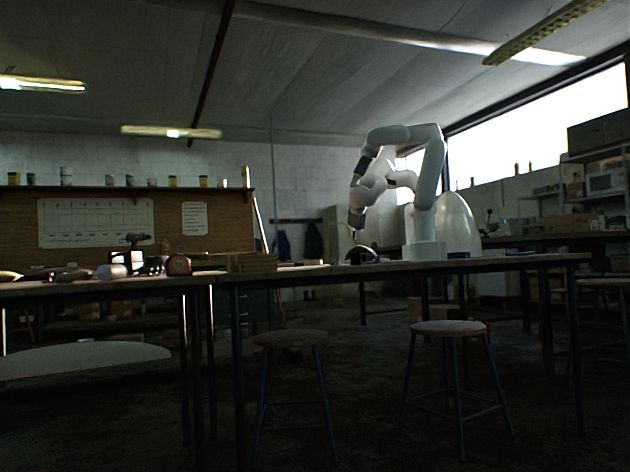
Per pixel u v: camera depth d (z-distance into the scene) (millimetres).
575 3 3838
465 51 5064
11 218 3300
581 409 1867
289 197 8745
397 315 5832
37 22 4043
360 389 2684
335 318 5848
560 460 1669
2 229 3276
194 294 1311
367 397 2526
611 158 5172
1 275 1674
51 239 3387
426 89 6155
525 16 4364
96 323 5290
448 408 2151
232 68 5181
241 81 5567
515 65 5526
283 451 1871
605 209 5264
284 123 7401
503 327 4545
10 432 2261
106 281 1220
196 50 4736
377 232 8909
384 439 1940
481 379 2763
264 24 4269
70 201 3446
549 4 4169
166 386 2972
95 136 7532
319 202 8975
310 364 3381
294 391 2712
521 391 2493
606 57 5282
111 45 4520
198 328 1312
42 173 7220
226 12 3793
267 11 4039
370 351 3731
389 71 5524
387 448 1848
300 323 5550
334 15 4187
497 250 6081
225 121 7160
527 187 6340
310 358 3584
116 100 5983
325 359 3522
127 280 1212
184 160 8048
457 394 1736
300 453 1843
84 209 3479
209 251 3815
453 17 3984
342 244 8615
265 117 7057
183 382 1978
